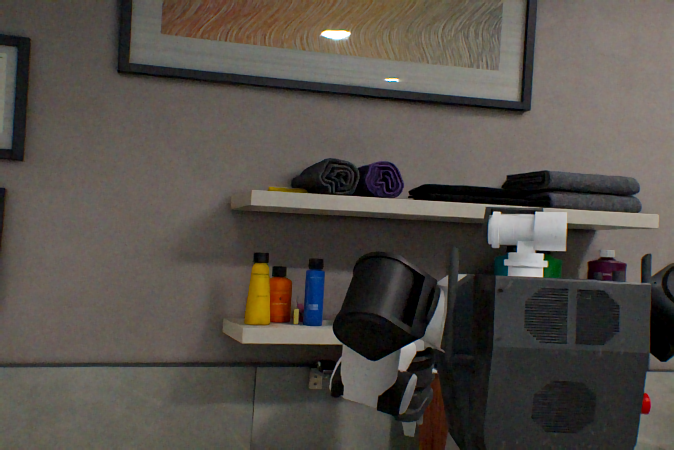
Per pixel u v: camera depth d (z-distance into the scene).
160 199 2.016
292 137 2.103
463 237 2.215
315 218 2.113
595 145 2.322
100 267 1.977
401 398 1.458
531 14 2.256
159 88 2.023
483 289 1.203
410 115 2.186
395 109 2.176
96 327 1.971
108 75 1.994
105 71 1.993
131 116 2.004
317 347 2.105
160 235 2.014
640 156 2.357
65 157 1.964
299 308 2.096
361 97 2.153
